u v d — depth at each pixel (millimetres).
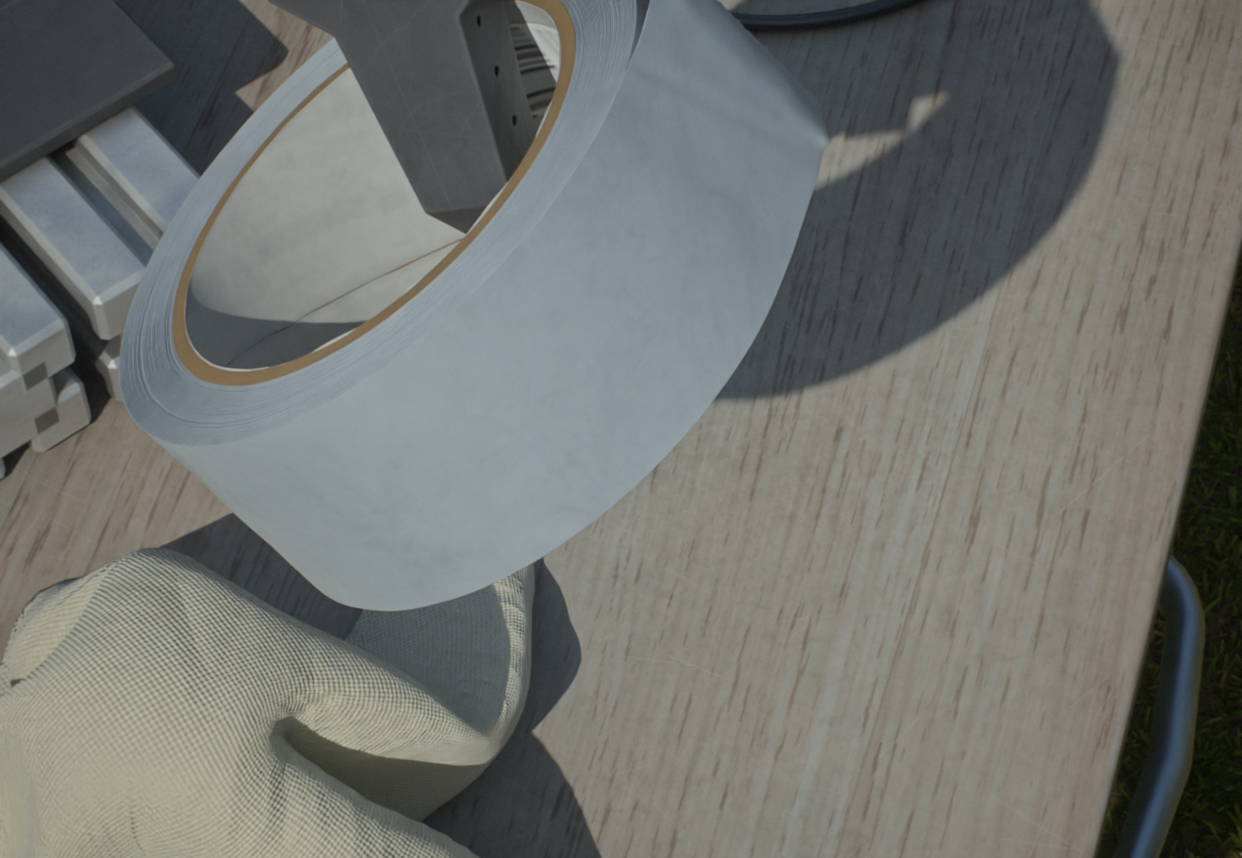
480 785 712
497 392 502
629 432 513
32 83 770
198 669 633
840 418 767
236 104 827
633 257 506
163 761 623
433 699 661
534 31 556
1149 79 826
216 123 823
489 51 541
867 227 800
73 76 771
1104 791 708
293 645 646
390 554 524
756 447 762
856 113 821
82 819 628
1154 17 838
